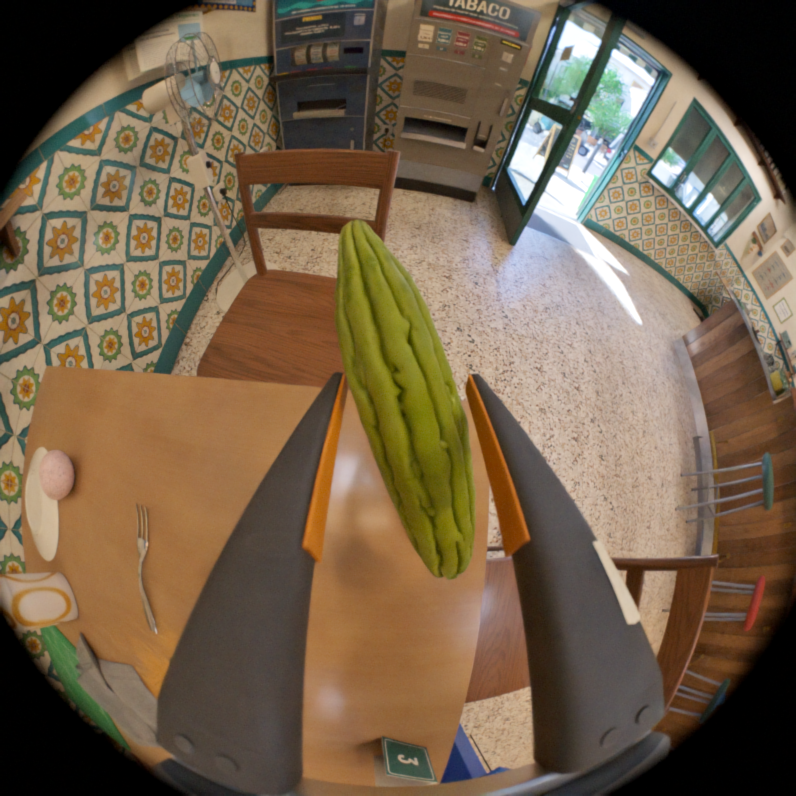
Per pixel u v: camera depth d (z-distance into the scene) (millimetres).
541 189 1028
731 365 864
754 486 528
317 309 606
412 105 944
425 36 430
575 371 1190
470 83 729
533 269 1432
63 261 247
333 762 86
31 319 186
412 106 952
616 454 1057
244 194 415
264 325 577
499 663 363
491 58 514
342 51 532
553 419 1078
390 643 164
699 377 1222
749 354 664
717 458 959
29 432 140
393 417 78
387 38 560
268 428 217
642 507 970
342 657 154
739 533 546
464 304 1236
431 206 1552
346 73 674
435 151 1276
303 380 541
